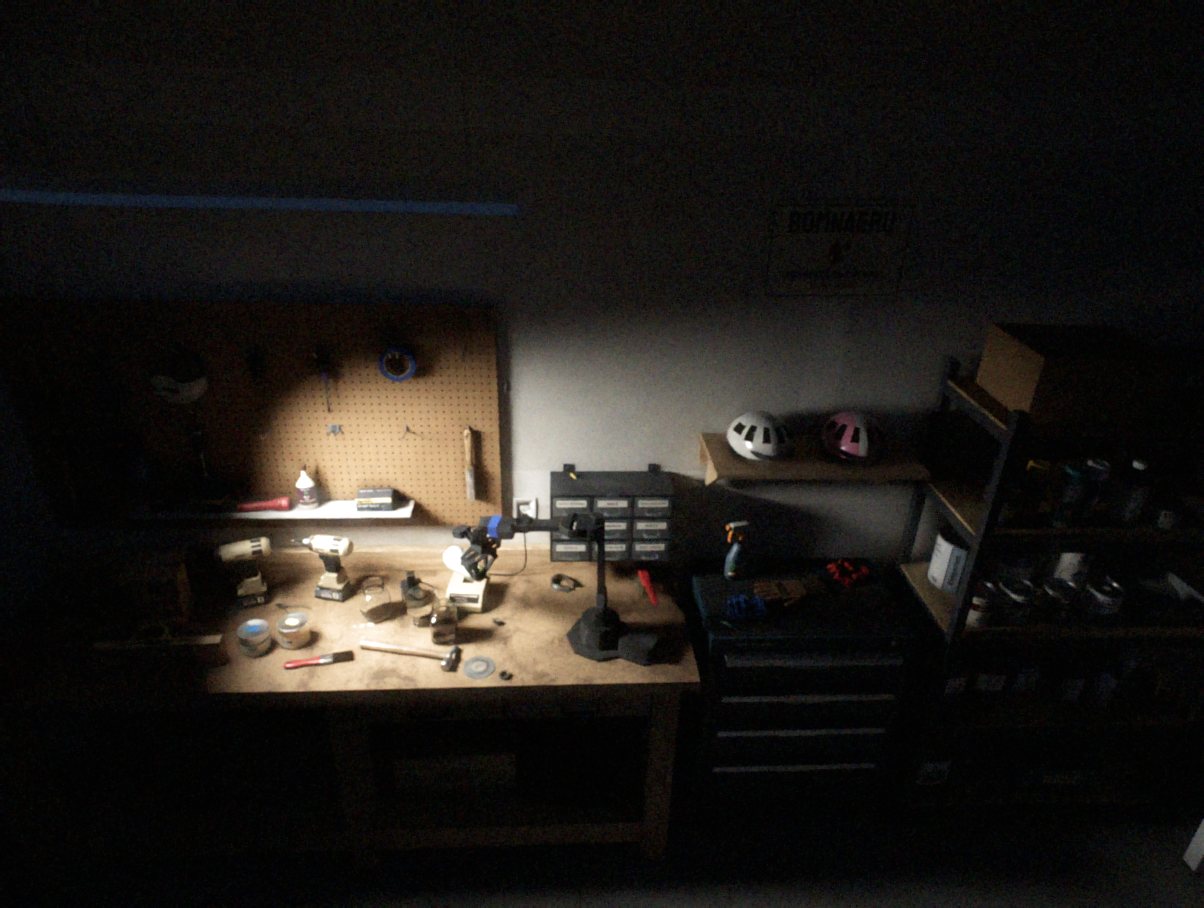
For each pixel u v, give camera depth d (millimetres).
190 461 2541
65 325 2312
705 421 2616
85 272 2269
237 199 1729
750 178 2260
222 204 1730
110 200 1712
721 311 2440
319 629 2485
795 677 2550
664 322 2445
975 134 2242
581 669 2356
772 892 2689
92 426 2464
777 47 2108
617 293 2392
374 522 2691
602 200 2263
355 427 2521
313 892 2638
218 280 2303
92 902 2611
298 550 2717
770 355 2519
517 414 2561
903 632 2511
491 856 2776
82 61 2029
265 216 2228
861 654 2509
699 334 2471
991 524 2314
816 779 2782
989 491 2292
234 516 2534
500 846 2812
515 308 2395
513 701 2377
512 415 2562
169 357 2376
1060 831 2946
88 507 2542
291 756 2884
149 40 2014
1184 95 2235
